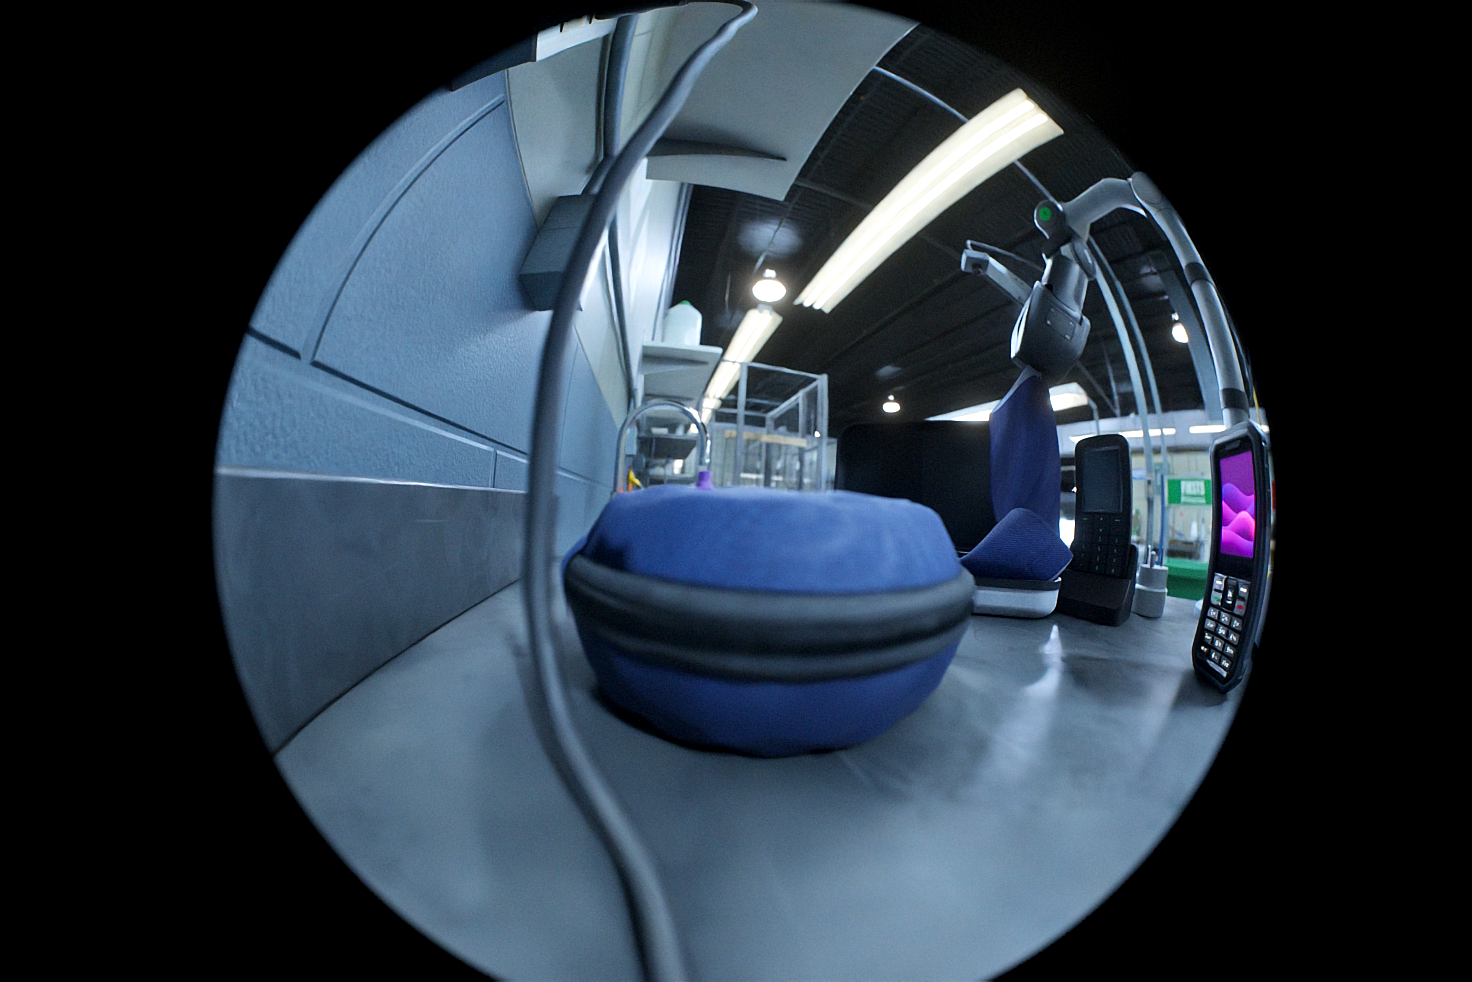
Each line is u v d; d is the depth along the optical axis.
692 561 0.077
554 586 0.247
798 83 0.134
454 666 0.095
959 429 0.383
